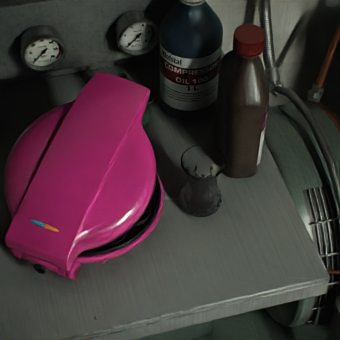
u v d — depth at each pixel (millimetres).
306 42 1646
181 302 1053
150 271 1083
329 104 1808
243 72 1067
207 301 1055
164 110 1265
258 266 1091
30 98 1289
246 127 1101
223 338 1628
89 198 1018
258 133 1115
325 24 1624
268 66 1511
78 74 1326
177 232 1125
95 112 1063
